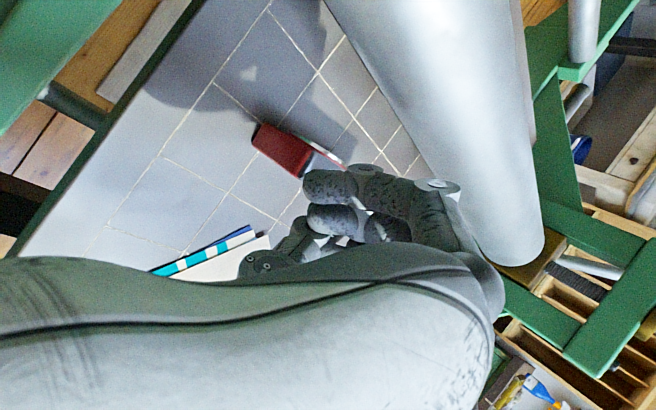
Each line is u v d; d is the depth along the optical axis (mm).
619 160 1705
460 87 175
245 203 229
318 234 143
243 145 209
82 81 658
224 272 241
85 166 163
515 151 238
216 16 167
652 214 1866
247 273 110
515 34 329
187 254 221
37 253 168
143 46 684
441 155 234
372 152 284
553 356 1999
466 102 184
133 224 190
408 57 159
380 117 270
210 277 236
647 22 2186
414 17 141
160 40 696
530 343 2087
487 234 355
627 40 1739
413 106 193
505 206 293
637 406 1437
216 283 52
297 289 51
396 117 281
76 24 83
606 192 1748
